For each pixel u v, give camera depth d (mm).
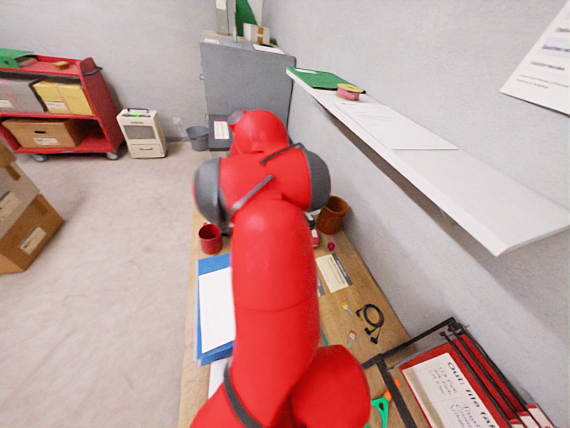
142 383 1001
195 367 541
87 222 1606
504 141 427
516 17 395
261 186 266
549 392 397
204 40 1266
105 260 1411
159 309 1247
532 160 391
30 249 1310
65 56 1903
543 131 375
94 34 1876
